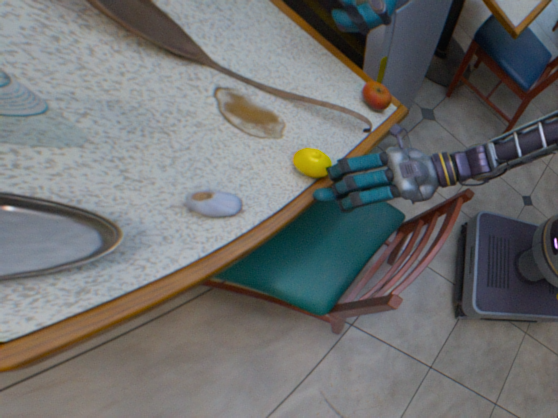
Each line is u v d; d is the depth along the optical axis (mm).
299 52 889
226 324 1236
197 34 805
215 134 751
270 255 938
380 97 902
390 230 1140
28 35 717
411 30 1110
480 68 2298
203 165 725
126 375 1157
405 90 1464
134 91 732
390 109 977
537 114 2514
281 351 1275
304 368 1293
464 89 2156
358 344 1400
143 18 752
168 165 708
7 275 606
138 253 660
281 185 770
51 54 717
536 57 1905
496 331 1778
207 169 725
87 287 637
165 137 721
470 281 1505
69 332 623
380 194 705
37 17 729
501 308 1518
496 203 2034
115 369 1155
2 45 704
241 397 1213
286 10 910
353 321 1413
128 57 748
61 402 1128
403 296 1554
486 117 2197
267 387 1240
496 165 761
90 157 683
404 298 1554
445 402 1530
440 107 2002
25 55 707
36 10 733
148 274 656
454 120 2035
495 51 1724
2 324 615
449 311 1659
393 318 1503
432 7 1151
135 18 744
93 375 1145
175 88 754
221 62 803
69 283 635
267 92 821
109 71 731
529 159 757
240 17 854
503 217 1681
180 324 1204
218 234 699
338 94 905
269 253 938
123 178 684
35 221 645
